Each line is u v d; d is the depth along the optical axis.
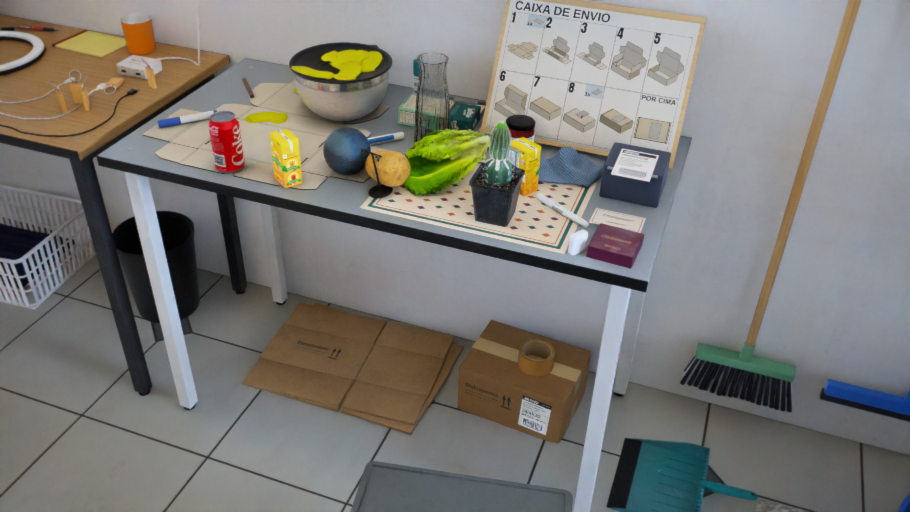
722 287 2.132
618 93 1.822
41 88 2.077
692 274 2.142
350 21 2.092
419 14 2.015
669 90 1.790
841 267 1.985
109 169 2.704
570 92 1.852
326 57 1.970
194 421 2.255
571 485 2.106
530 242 1.571
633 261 1.513
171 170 1.762
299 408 2.302
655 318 2.259
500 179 1.574
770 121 1.855
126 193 2.738
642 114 1.810
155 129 1.905
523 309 2.407
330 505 2.041
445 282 2.456
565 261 1.524
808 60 1.756
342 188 1.717
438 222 1.620
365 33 2.096
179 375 2.206
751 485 2.118
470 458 2.170
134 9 2.312
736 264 2.081
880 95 1.743
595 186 1.744
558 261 1.525
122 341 2.213
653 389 2.391
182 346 2.168
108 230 2.022
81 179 1.917
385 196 1.681
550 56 1.860
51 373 2.393
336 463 2.147
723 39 1.794
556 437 2.198
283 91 2.086
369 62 1.943
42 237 2.829
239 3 2.180
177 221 2.592
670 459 2.176
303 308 2.617
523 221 1.629
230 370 2.418
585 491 1.890
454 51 2.036
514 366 2.224
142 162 1.787
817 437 2.255
